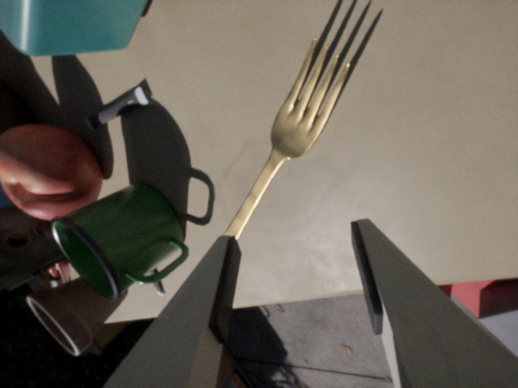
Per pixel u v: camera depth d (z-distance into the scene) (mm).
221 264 84
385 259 73
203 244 284
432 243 155
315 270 215
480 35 108
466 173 131
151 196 272
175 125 224
